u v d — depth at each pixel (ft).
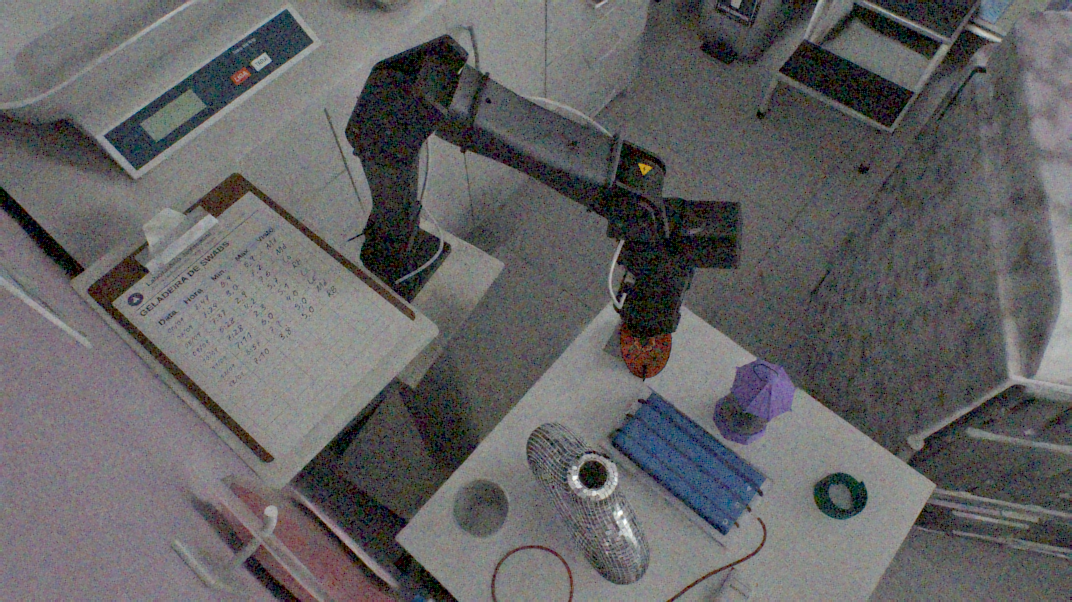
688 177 7.202
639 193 2.246
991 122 3.801
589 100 6.826
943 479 4.520
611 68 6.784
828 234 6.888
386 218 2.686
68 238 3.481
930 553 5.551
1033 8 7.052
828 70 6.984
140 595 0.608
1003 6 7.003
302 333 2.727
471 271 3.454
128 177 3.648
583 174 2.216
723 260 2.449
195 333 2.728
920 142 4.653
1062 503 4.458
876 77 6.936
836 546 2.910
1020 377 3.144
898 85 6.893
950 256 3.881
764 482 2.998
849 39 8.074
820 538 2.924
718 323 6.459
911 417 4.010
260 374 2.651
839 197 7.086
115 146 3.550
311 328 2.737
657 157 2.332
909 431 4.005
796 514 2.968
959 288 3.722
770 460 3.072
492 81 2.186
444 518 2.965
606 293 6.602
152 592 0.639
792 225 6.941
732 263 2.450
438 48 2.154
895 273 4.582
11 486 0.579
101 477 0.825
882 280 4.778
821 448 3.095
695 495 2.911
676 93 7.714
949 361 3.693
